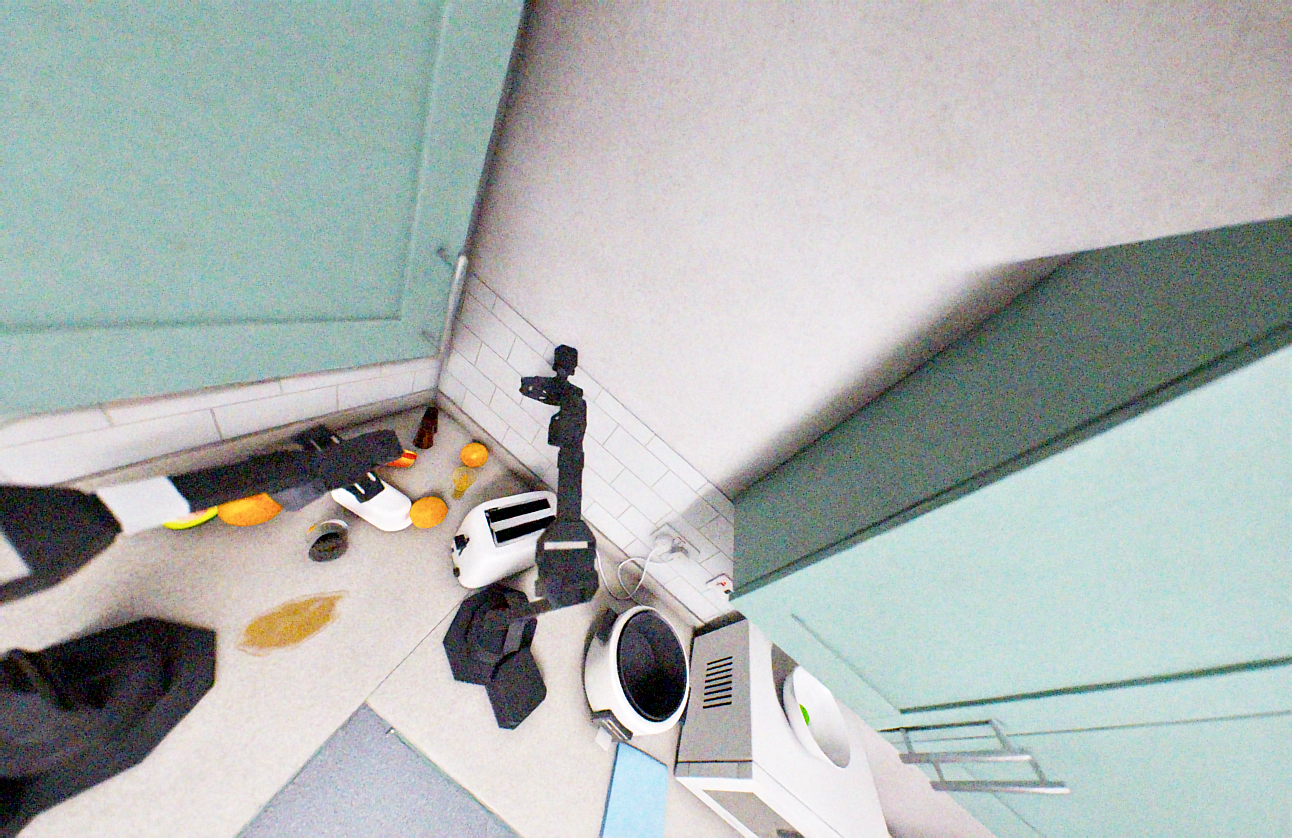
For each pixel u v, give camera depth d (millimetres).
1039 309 381
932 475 344
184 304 223
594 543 483
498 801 514
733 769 592
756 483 706
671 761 713
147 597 440
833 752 660
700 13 426
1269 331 200
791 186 472
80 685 329
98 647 353
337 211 258
